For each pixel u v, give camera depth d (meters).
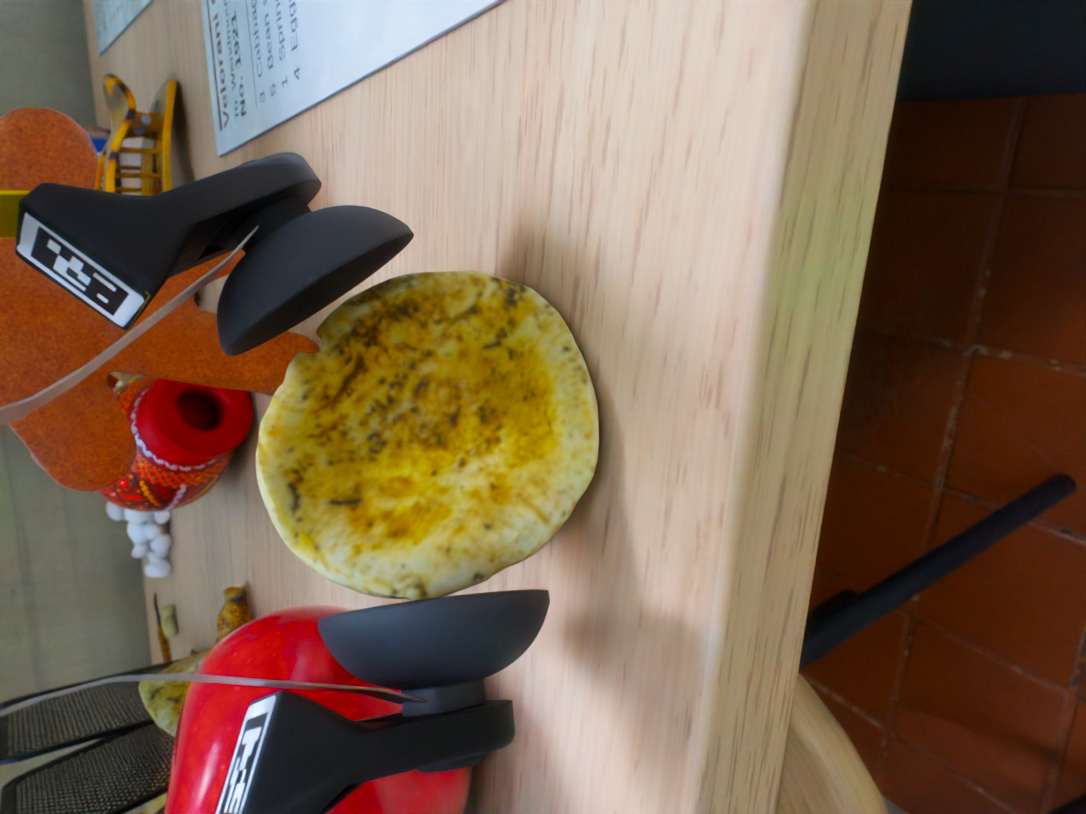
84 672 0.662
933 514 0.848
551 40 0.138
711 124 0.112
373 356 0.146
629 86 0.124
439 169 0.176
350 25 0.200
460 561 0.130
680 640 0.130
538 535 0.133
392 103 0.190
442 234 0.179
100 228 0.107
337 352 0.140
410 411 0.147
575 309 0.142
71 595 0.640
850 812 0.418
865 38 0.108
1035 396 0.750
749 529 0.122
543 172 0.145
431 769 0.122
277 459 0.140
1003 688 0.810
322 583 0.280
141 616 0.678
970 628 0.829
